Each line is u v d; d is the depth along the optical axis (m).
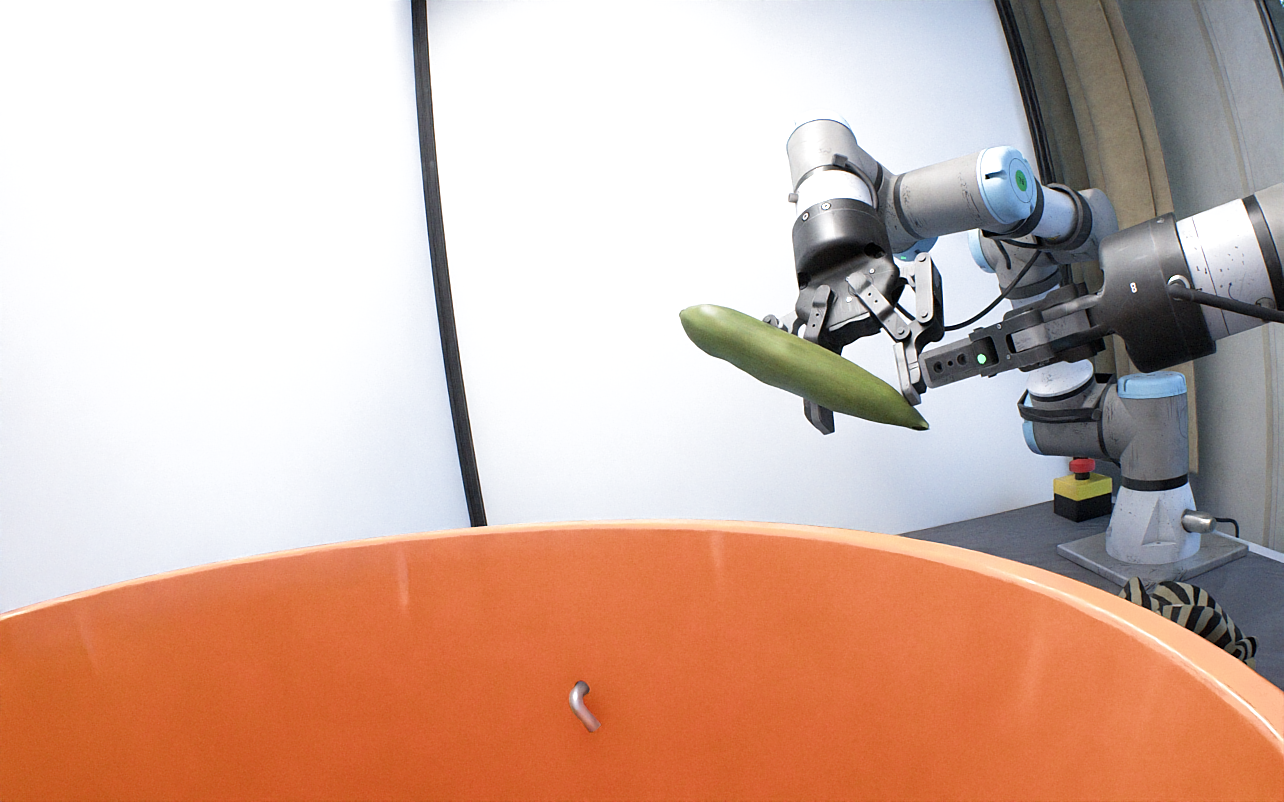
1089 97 1.028
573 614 0.182
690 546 0.166
